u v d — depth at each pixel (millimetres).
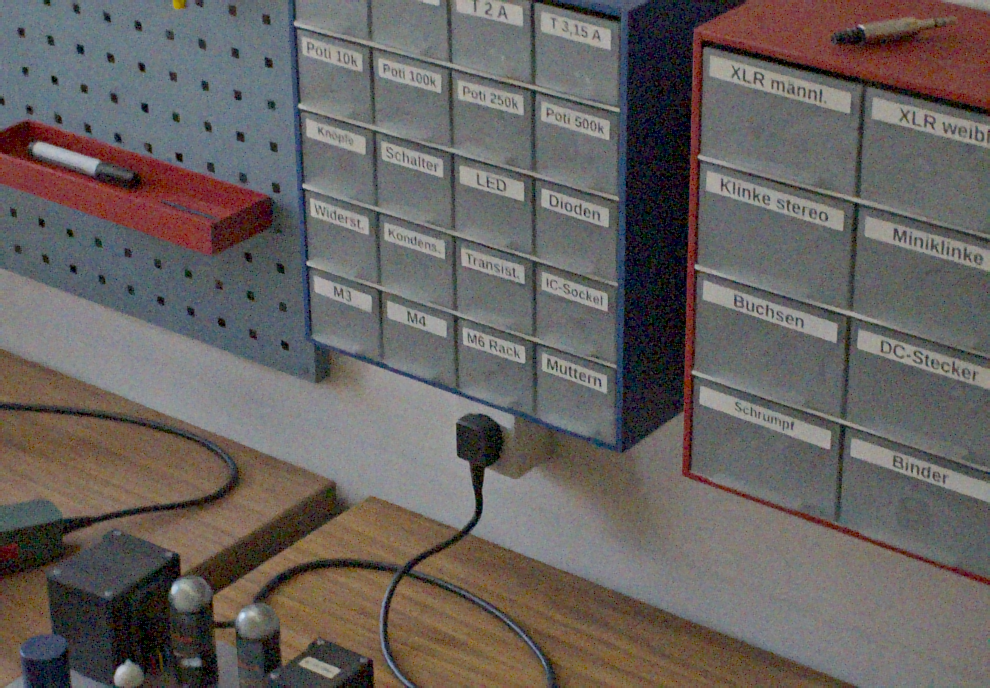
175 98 2173
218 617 2056
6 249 2404
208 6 2103
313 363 2194
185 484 2248
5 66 2299
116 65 2204
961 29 1633
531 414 1869
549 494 2107
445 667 1989
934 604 1897
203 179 2184
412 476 2204
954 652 1903
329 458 2263
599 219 1752
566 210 1767
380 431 2207
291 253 2157
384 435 2206
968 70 1568
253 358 2241
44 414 2366
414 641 2022
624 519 2064
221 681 1888
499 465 2059
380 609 2064
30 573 2118
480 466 2054
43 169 2200
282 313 2194
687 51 1742
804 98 1606
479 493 2069
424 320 1898
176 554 1895
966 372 1609
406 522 2186
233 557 2161
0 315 2488
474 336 1872
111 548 1903
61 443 2316
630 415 1819
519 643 2018
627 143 1712
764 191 1654
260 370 2276
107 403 2384
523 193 1786
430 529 2175
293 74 1884
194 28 2124
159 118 2195
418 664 1993
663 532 2042
